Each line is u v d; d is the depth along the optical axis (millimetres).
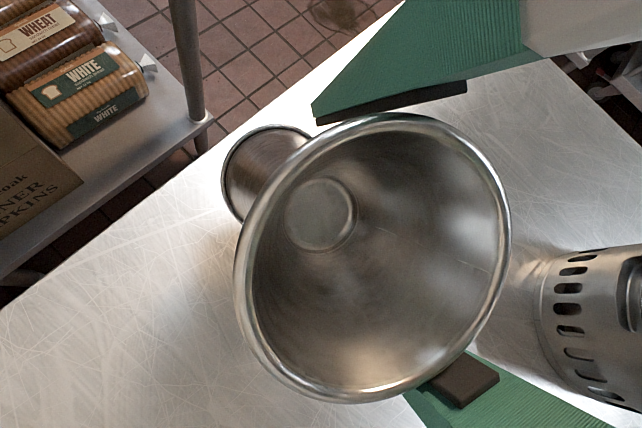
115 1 1171
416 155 57
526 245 228
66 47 714
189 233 174
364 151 59
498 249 58
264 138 123
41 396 140
